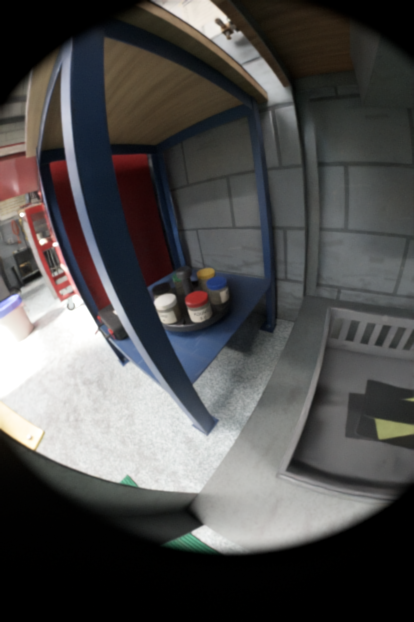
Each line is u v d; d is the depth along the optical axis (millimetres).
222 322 459
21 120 1234
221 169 590
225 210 661
